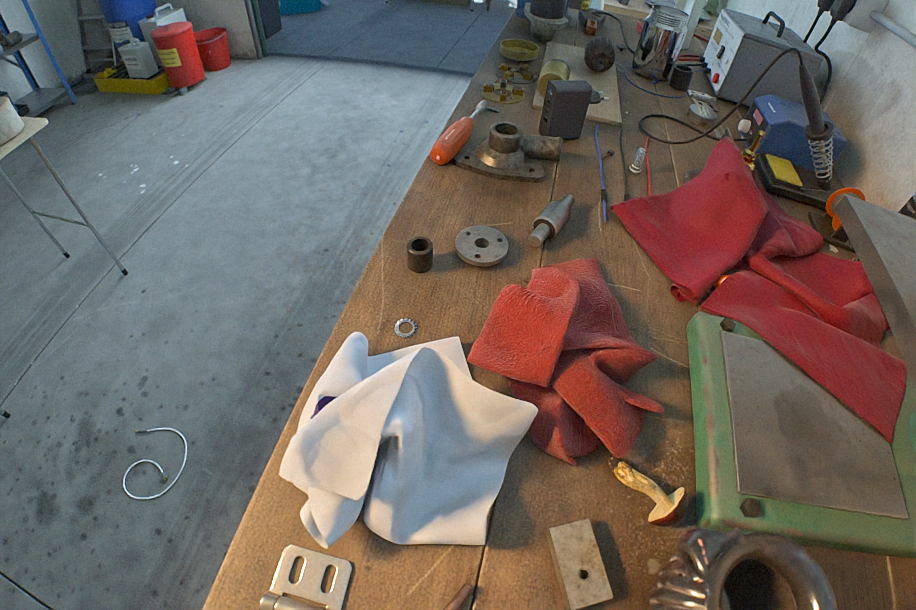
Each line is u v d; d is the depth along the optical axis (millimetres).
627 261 457
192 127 2249
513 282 428
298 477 237
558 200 515
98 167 1998
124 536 973
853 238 234
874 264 212
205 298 1493
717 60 772
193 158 2049
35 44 2338
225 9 2602
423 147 2164
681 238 483
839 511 265
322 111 2373
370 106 2425
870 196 554
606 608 254
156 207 1799
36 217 1391
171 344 1362
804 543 267
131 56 2354
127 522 997
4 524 929
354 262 1640
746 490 273
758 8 1006
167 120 2305
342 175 1983
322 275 1591
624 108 694
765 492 272
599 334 353
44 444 1094
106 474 1069
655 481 310
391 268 430
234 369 1324
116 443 1130
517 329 341
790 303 408
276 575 253
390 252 444
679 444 329
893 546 248
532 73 724
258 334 1413
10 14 2079
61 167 2001
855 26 566
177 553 969
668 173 575
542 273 391
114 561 930
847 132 621
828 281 453
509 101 670
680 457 323
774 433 301
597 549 266
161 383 1269
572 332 366
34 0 2203
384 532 262
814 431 303
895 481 274
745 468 283
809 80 462
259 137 2181
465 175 535
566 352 336
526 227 480
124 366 1293
